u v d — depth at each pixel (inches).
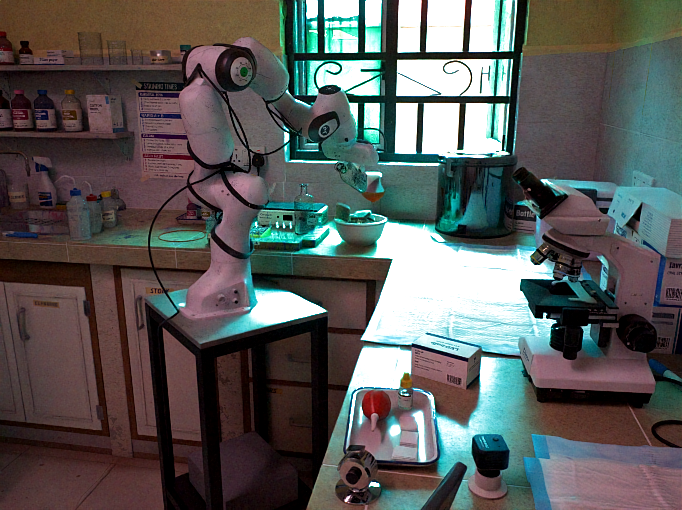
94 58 98.26
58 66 93.52
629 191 56.74
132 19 95.78
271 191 98.99
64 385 90.47
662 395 41.10
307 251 76.90
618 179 76.08
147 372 87.16
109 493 84.00
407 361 46.14
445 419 38.10
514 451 34.77
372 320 54.00
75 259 81.92
